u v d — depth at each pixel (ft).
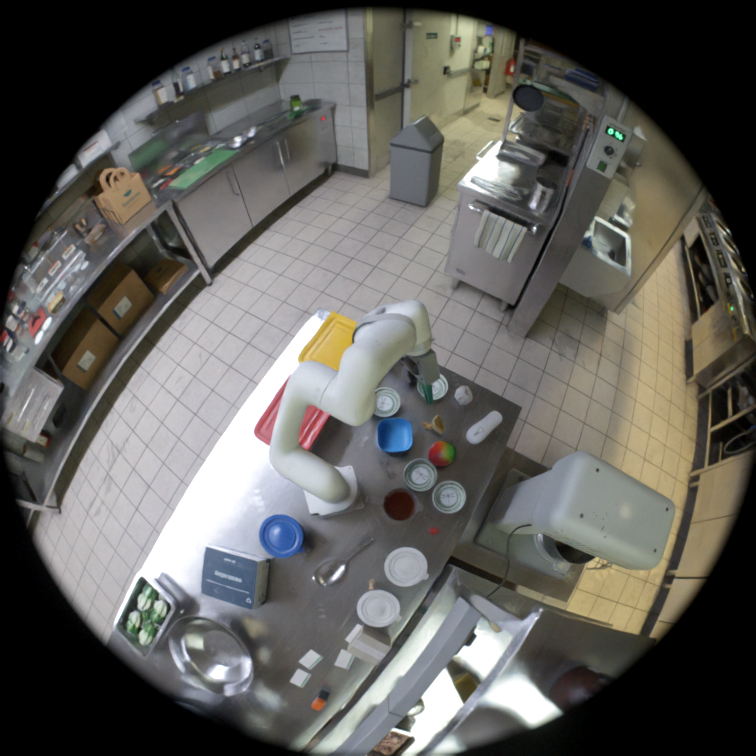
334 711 2.022
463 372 6.744
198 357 6.975
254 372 6.791
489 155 5.582
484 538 3.717
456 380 3.495
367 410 1.977
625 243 4.830
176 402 6.513
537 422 6.268
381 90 7.224
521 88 4.530
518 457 4.302
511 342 7.042
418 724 1.996
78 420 5.538
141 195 5.004
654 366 6.793
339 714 2.092
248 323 7.323
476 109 13.829
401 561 2.587
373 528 2.886
